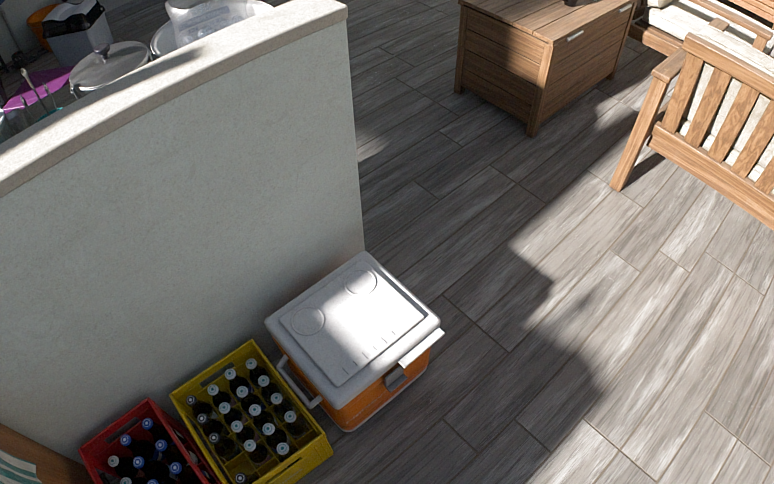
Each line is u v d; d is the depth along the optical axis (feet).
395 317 3.884
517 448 4.138
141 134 2.474
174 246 3.123
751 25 5.650
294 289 4.446
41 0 9.329
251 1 3.627
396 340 3.770
